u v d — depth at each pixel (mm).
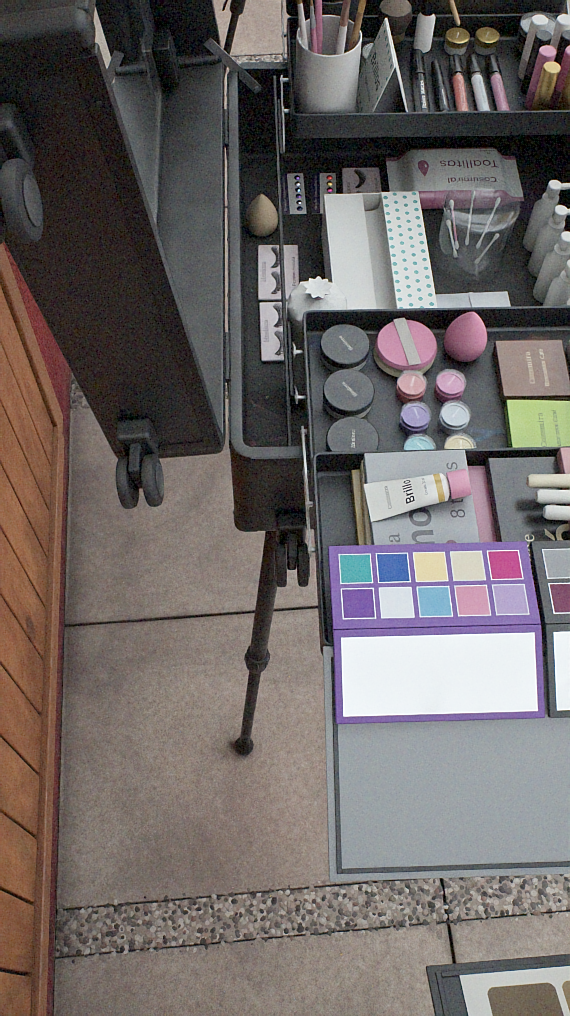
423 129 1098
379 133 1101
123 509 1905
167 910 1549
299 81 1067
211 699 1719
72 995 1487
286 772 1657
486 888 1570
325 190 1258
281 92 1137
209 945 1524
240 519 1024
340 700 723
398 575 749
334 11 1071
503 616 733
